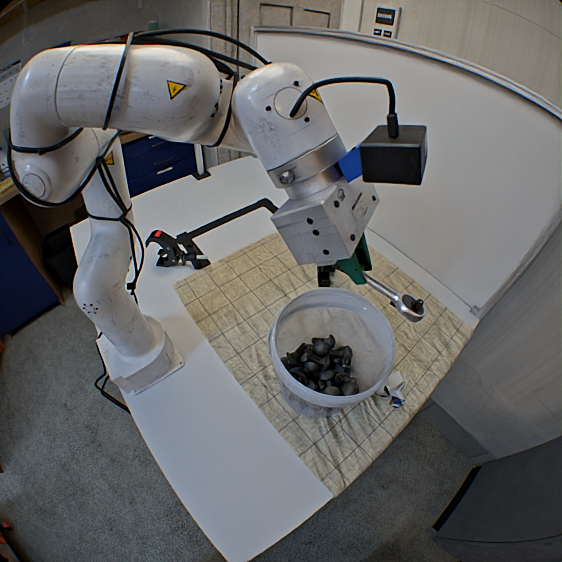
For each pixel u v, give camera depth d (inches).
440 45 18.28
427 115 21.18
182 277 27.56
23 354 50.73
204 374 21.24
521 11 9.39
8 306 47.42
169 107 6.84
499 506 24.66
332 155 8.67
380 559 31.88
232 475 16.43
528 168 16.21
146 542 31.43
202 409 19.38
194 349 22.59
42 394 45.69
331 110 29.40
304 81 7.59
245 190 38.50
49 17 27.54
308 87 7.28
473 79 15.93
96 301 13.17
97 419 45.05
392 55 20.04
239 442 18.03
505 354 29.29
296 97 7.59
